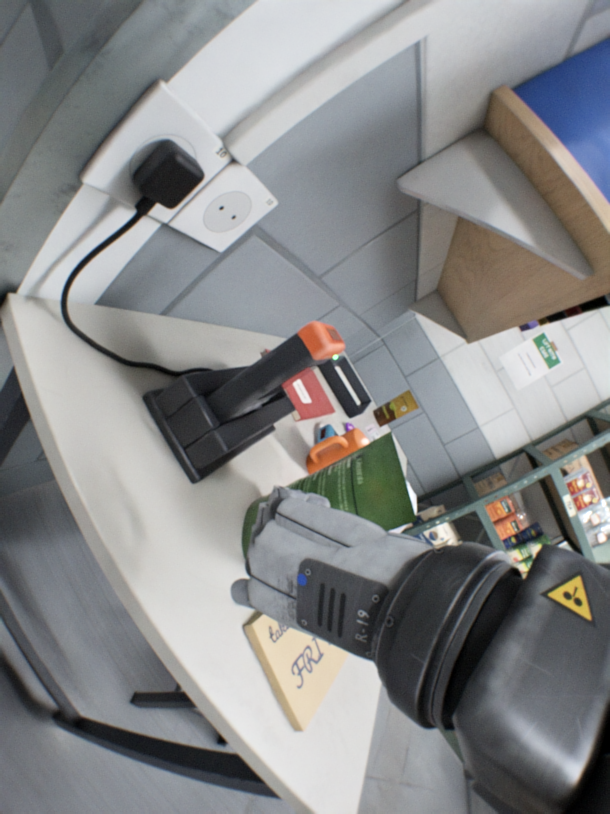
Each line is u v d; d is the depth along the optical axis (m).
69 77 0.107
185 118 0.154
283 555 0.126
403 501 0.229
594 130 0.221
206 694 0.170
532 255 0.390
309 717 0.210
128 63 0.111
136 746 0.302
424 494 1.709
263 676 0.214
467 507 1.295
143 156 0.164
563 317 0.445
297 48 0.146
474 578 0.079
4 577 0.517
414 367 1.648
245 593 0.169
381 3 0.131
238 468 0.345
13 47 0.134
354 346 1.478
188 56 0.123
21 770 0.328
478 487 1.507
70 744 0.422
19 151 0.126
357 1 0.126
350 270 0.570
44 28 0.120
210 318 0.459
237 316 0.506
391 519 0.223
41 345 0.203
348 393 0.829
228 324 0.515
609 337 1.273
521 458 1.504
